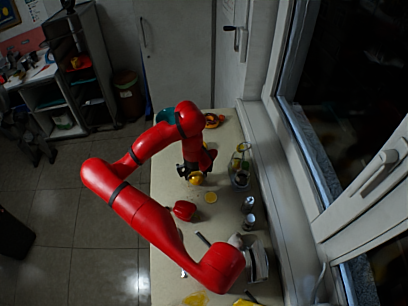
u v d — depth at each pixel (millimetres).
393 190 313
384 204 337
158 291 668
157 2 1294
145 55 1632
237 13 886
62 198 1878
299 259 603
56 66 1679
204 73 1832
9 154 2241
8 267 1420
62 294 1350
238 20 892
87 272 1480
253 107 1018
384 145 315
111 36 1971
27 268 1443
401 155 267
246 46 834
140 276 1485
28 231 1531
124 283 1447
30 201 1848
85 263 1524
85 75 1915
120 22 1866
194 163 748
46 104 1967
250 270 649
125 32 1963
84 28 1465
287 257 611
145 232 485
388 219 323
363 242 395
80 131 2268
